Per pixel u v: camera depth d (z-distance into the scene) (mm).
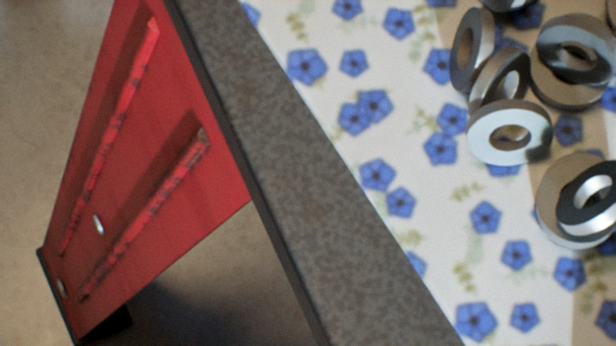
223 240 1116
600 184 482
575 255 496
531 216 499
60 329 1095
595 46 484
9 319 1096
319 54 512
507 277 494
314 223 501
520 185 502
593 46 485
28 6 1161
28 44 1153
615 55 484
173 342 1095
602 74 494
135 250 794
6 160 1128
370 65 512
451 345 491
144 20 625
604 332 490
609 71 491
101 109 755
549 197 487
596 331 490
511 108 481
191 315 1101
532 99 510
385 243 500
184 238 687
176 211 684
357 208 503
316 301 494
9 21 1158
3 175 1125
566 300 492
